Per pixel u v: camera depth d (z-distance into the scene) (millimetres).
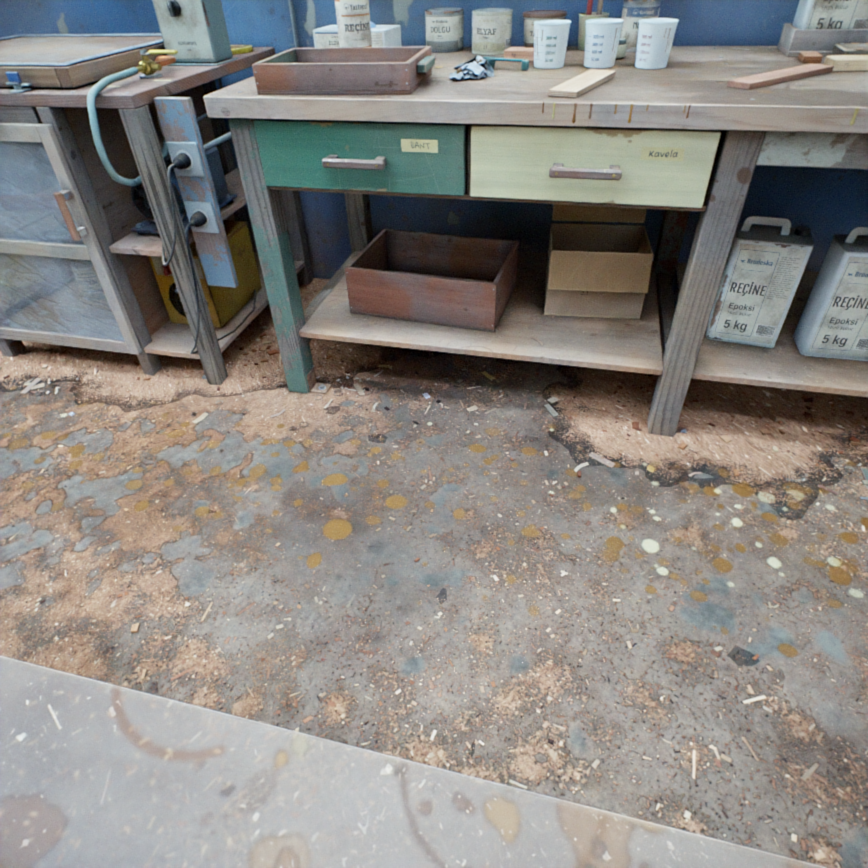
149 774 294
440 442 1708
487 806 278
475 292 1679
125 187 1796
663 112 1172
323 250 2468
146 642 1245
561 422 1760
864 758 1028
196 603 1315
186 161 1529
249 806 282
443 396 1879
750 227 1543
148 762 298
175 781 291
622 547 1396
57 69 1459
